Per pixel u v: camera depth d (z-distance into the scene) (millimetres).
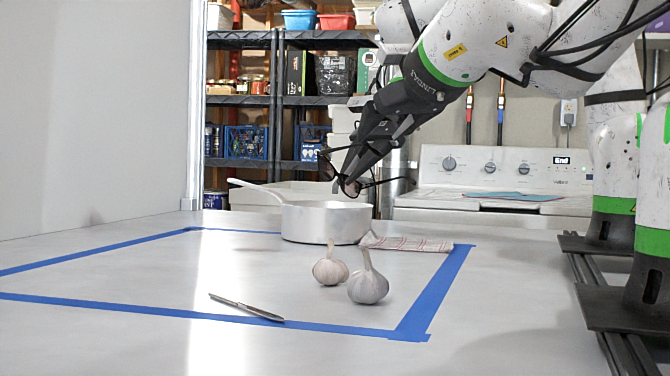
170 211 2134
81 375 656
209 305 950
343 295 1042
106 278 1107
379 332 841
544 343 819
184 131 2196
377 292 971
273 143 4997
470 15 937
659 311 801
